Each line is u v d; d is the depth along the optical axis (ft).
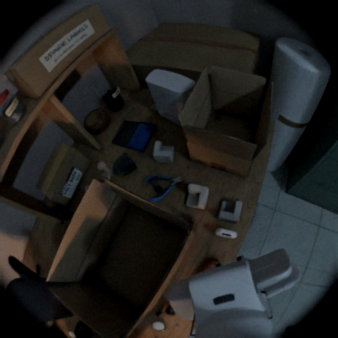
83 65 2.140
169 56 2.261
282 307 2.939
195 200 1.785
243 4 1.842
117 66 2.258
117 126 2.448
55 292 1.035
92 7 1.166
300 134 2.861
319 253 3.224
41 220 2.152
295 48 1.670
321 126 2.456
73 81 2.126
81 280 1.483
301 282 3.078
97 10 1.245
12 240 1.795
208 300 0.480
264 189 4.374
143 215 1.873
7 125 1.347
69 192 2.067
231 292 0.464
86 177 2.236
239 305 0.440
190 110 1.534
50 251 1.935
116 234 1.851
